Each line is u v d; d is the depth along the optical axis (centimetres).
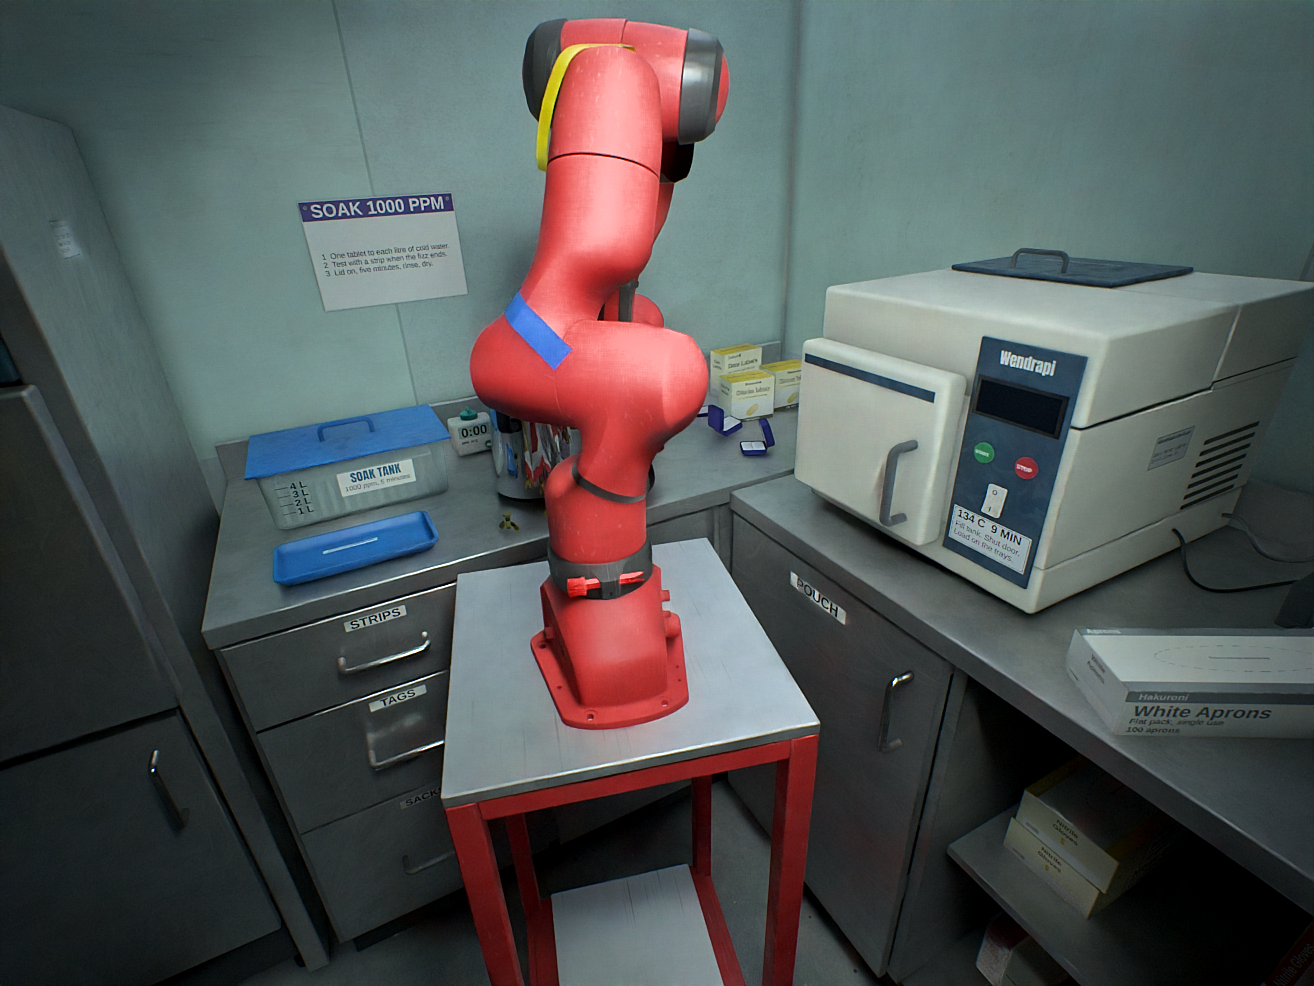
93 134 109.8
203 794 104.4
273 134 120.3
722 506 124.4
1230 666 66.0
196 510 123.0
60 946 103.6
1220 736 65.4
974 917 118.7
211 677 104.5
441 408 151.9
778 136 164.9
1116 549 84.9
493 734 67.5
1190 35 92.6
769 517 111.2
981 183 125.2
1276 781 60.7
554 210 60.2
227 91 115.2
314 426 129.6
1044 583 79.9
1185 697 63.6
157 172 115.2
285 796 106.5
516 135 138.3
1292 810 58.1
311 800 109.0
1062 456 73.0
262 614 93.4
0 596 79.0
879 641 93.3
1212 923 86.2
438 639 107.9
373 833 117.5
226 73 114.2
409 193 133.7
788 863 76.1
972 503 84.7
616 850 154.1
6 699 83.8
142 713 92.1
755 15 150.7
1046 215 116.0
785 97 161.7
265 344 132.7
